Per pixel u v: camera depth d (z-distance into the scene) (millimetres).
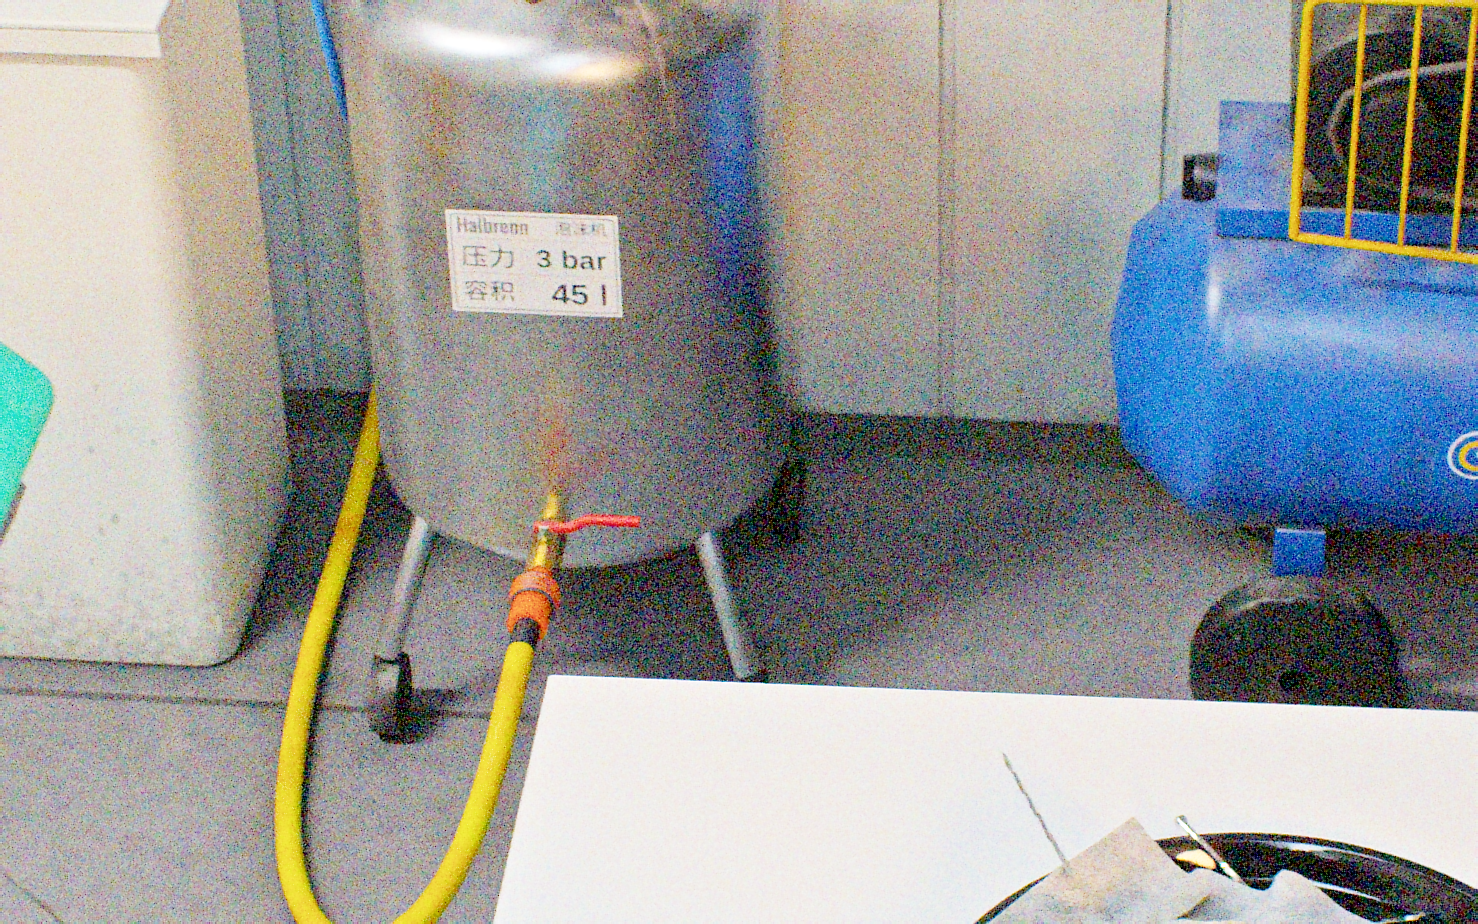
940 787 2003
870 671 3369
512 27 2934
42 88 3071
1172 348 3108
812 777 2012
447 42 2942
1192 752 2021
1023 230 3469
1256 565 3477
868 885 1944
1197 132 3393
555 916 1931
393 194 3050
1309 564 3196
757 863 1959
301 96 3472
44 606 3371
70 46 3037
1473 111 3000
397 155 3022
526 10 2939
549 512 3153
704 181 3023
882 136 3430
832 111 3421
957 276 3504
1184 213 3146
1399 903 1920
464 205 3005
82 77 3061
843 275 3517
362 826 3220
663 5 2954
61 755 3303
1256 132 3169
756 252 3112
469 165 2982
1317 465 3108
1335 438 3090
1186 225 3132
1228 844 1939
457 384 3110
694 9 2963
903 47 3377
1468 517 3140
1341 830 1969
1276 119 3185
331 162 3508
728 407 3157
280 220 3550
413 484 3216
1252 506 3156
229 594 3370
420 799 3246
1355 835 1966
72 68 3057
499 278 3029
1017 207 3456
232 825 3225
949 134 3426
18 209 3139
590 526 3160
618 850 1970
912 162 3442
